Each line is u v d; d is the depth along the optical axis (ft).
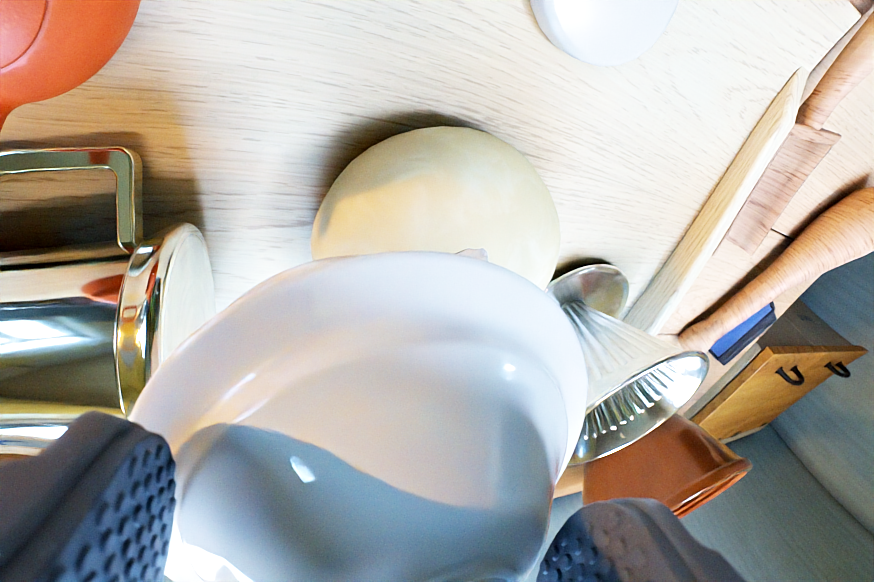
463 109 0.623
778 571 2.726
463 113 0.628
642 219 0.894
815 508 3.443
